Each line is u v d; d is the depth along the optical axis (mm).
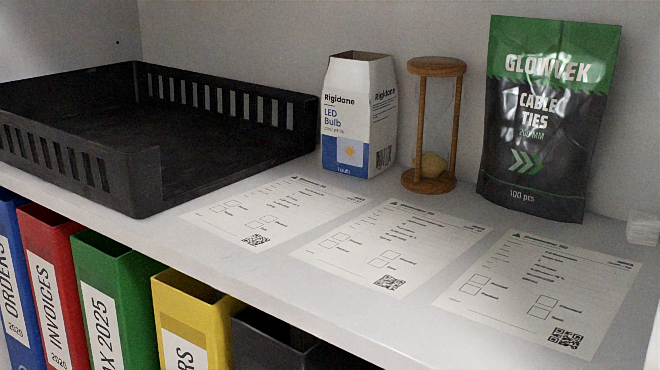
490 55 564
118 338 618
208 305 507
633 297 439
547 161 541
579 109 520
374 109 622
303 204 585
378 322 409
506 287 449
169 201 568
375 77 615
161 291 541
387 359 388
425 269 473
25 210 691
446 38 613
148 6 880
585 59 512
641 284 455
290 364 459
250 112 778
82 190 591
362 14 665
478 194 611
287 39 739
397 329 402
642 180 538
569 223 551
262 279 459
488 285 452
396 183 637
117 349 627
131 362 623
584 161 531
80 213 579
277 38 749
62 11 809
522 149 552
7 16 757
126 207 551
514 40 546
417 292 443
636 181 542
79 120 829
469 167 639
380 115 634
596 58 507
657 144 523
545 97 536
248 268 474
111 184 554
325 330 416
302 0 709
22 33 776
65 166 596
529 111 546
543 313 419
